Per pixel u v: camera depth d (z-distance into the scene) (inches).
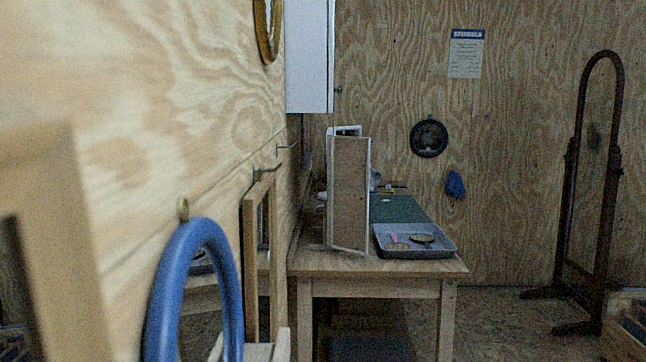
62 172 9.04
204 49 21.40
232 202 27.56
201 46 20.92
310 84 56.16
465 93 114.83
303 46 55.29
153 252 15.49
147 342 14.29
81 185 9.41
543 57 112.73
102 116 12.01
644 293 88.38
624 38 111.44
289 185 62.97
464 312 110.29
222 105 24.93
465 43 112.42
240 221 29.97
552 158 117.57
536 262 123.16
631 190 118.77
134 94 13.93
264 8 34.14
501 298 117.67
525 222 121.05
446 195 120.06
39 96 9.43
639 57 112.24
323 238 66.24
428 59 113.40
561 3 110.18
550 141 116.73
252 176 34.28
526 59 112.90
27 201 8.29
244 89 31.00
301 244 68.92
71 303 9.22
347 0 111.08
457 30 111.86
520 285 124.55
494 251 122.80
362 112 116.29
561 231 113.61
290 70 55.88
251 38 33.47
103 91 12.06
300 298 61.31
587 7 110.23
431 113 115.98
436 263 61.58
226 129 25.90
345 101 115.84
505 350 94.30
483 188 119.49
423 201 120.51
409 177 119.33
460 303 114.90
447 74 114.01
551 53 112.50
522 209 120.37
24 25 8.95
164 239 16.50
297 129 76.06
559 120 115.65
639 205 119.51
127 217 13.52
